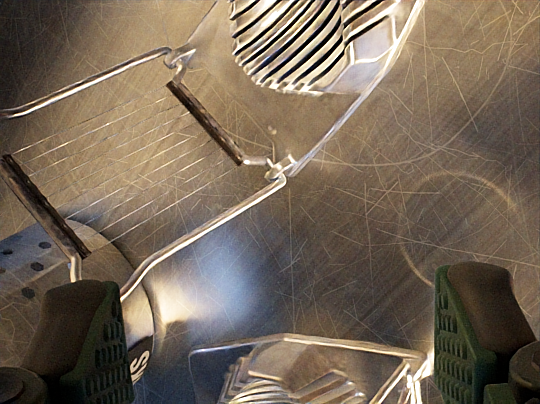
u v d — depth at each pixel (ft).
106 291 0.571
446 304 0.579
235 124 1.463
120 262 1.611
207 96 1.467
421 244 1.405
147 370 1.701
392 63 1.329
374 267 1.448
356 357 1.495
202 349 1.615
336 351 1.506
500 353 0.516
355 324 1.494
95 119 1.567
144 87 1.508
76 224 1.631
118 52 1.506
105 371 0.539
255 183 1.482
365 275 1.458
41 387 0.471
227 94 1.452
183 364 1.662
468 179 1.345
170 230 1.577
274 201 1.479
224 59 1.418
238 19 1.300
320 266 1.484
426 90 1.327
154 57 1.391
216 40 1.413
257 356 1.515
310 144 1.407
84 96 1.561
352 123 1.386
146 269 1.157
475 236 1.369
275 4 1.338
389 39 1.300
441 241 1.391
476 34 1.275
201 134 1.493
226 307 1.582
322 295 1.500
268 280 1.531
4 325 1.389
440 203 1.373
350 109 1.366
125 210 1.602
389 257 1.433
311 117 1.392
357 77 1.296
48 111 1.602
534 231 1.332
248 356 1.579
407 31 1.304
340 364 1.511
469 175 1.343
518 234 1.343
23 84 1.607
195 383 1.646
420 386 1.485
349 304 1.486
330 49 1.309
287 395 1.539
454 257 1.392
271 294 1.538
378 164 1.391
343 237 1.452
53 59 1.563
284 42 1.329
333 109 1.375
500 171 1.324
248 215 1.506
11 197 1.702
